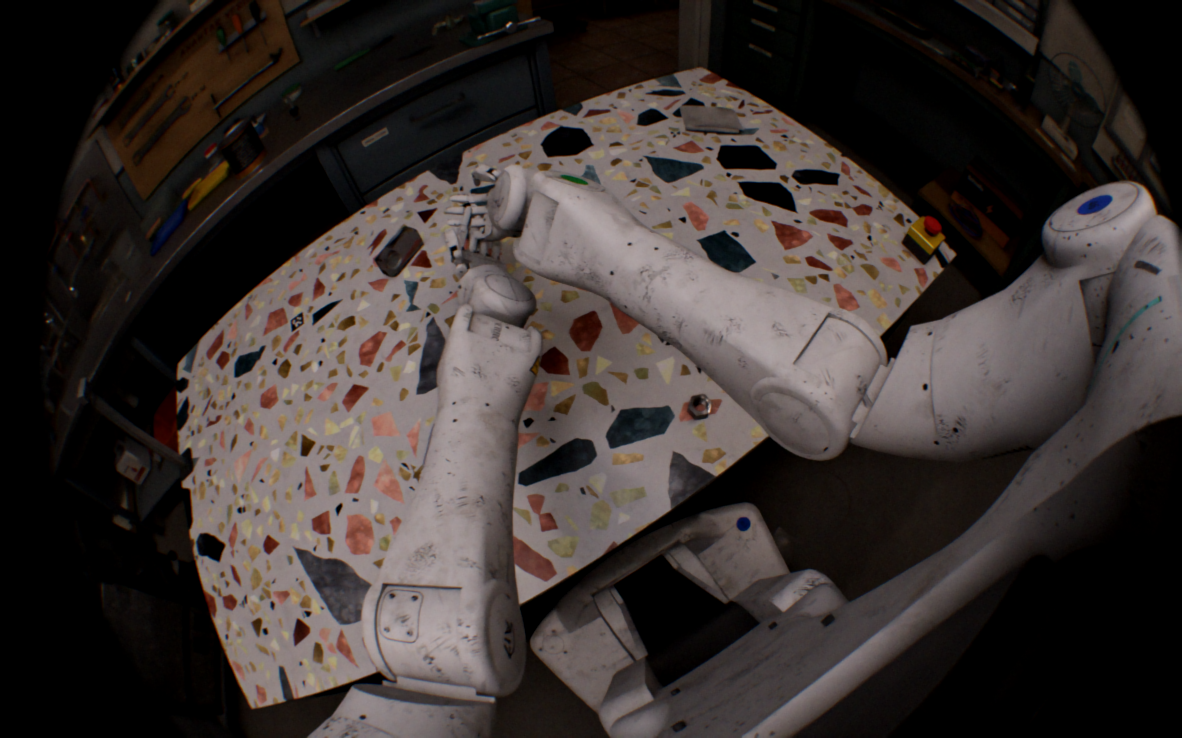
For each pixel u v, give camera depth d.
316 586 0.500
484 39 0.880
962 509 1.115
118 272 0.727
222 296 1.203
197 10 0.370
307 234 1.349
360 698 0.144
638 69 2.469
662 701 0.213
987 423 0.168
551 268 0.428
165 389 1.274
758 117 0.976
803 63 1.646
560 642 0.742
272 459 0.602
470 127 1.121
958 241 1.692
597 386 0.647
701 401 0.619
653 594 0.639
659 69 2.460
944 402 0.194
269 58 0.825
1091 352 0.097
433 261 0.783
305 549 0.528
